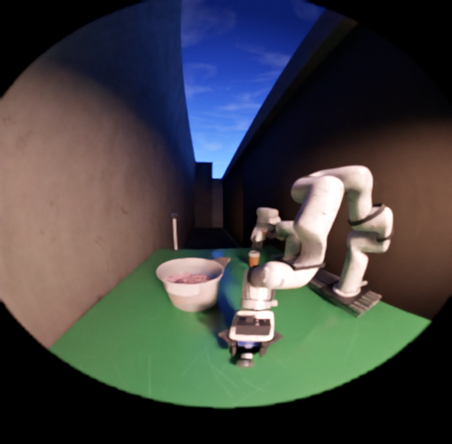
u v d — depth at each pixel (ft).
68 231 1.088
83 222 1.426
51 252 0.701
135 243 3.117
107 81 1.037
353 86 1.229
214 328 0.873
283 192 5.237
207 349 0.532
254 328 0.487
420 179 0.687
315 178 0.926
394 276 0.841
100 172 1.838
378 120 1.165
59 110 0.559
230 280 2.097
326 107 2.352
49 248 0.689
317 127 2.955
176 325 0.865
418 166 0.684
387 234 0.742
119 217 2.514
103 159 1.861
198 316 1.083
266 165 6.759
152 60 1.793
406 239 0.885
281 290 1.624
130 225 2.979
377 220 0.834
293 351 0.392
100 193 1.888
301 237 0.952
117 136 2.116
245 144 8.922
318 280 1.612
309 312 0.958
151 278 1.943
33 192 0.557
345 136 2.135
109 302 0.960
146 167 3.924
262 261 2.975
